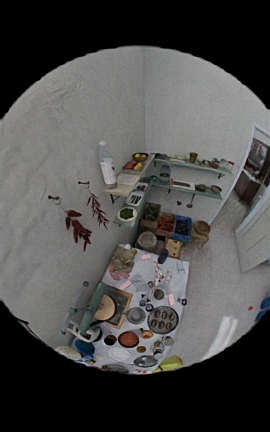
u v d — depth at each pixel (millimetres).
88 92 300
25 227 248
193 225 1835
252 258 1180
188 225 2007
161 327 528
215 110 715
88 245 626
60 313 372
